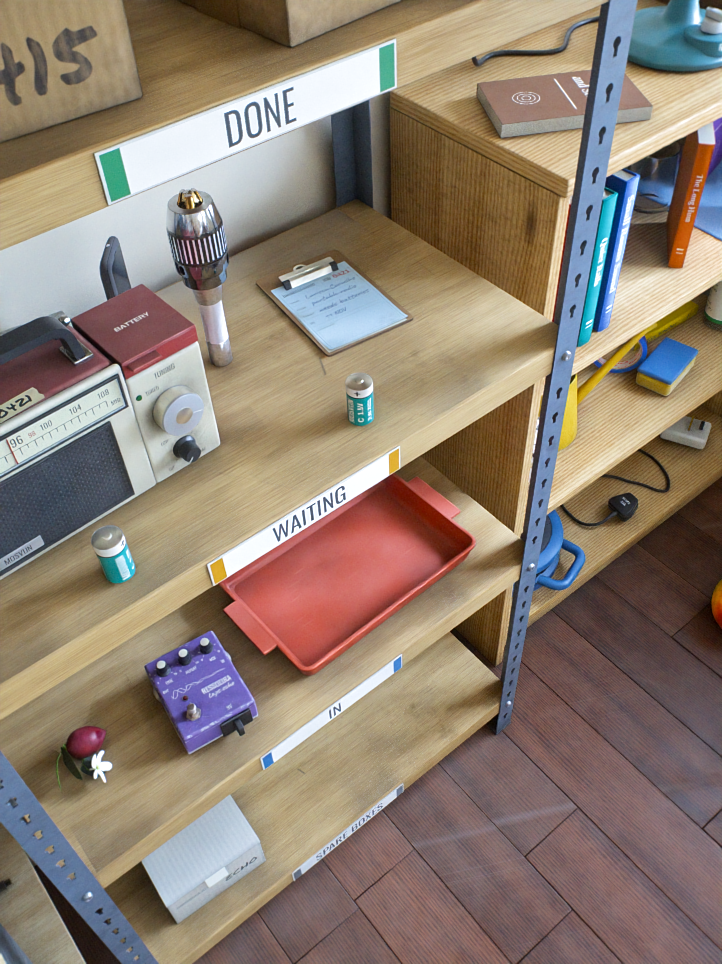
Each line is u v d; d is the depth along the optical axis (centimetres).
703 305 177.0
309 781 144.9
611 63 74.4
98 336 76.0
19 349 69.3
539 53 115.6
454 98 108.9
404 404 90.8
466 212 111.0
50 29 48.8
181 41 59.6
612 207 109.9
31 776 106.1
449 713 151.9
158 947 129.3
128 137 51.2
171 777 105.3
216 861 129.0
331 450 86.9
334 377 93.9
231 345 98.1
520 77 112.0
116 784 105.0
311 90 57.1
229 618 119.8
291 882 145.2
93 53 50.9
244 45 58.8
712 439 195.5
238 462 86.3
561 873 144.5
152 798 103.7
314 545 127.0
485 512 130.3
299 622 118.5
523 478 131.2
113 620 74.9
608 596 179.6
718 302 167.4
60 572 78.3
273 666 114.7
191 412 79.3
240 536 80.2
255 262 108.4
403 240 110.3
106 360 74.0
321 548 126.6
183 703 107.1
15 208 49.3
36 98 50.6
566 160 98.1
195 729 104.8
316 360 95.9
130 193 53.1
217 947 139.2
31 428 70.7
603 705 163.8
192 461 83.2
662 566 183.9
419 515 129.6
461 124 104.5
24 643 73.6
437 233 117.8
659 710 162.7
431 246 109.2
